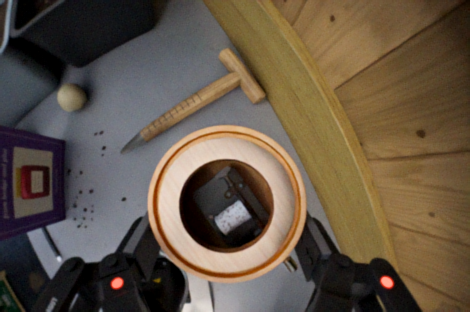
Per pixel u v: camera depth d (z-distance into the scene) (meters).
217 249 0.088
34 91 0.232
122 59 0.294
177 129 0.301
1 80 0.156
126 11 0.223
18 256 0.999
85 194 0.277
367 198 0.191
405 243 0.221
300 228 0.084
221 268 0.083
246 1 0.202
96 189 0.280
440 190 0.141
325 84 0.187
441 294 0.155
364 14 0.136
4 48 0.124
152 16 0.270
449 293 0.140
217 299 0.295
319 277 0.070
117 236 0.281
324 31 0.197
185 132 0.302
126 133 0.291
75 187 0.275
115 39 0.268
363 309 0.058
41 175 0.216
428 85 0.116
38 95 0.248
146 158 0.293
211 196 0.117
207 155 0.088
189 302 0.271
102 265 0.059
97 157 0.283
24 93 0.216
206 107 0.308
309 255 0.080
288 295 0.309
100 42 0.252
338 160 0.217
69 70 0.280
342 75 0.215
